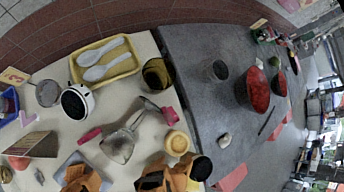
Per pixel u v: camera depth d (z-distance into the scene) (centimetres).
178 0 28.5
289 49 55.9
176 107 35.0
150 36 36.1
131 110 33.4
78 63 30.2
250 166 116.6
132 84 34.1
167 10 32.7
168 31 37.1
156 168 16.2
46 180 27.9
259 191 117.2
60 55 35.5
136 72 31.7
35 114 28.5
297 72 54.3
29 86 29.9
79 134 31.1
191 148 34.5
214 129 36.0
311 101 139.3
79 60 30.5
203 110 36.0
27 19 15.1
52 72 31.5
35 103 29.9
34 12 14.8
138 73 34.6
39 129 29.4
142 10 30.2
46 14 17.6
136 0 25.5
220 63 31.6
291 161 139.2
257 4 28.2
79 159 28.8
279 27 51.2
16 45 19.1
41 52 28.5
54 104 26.1
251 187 115.1
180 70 36.2
